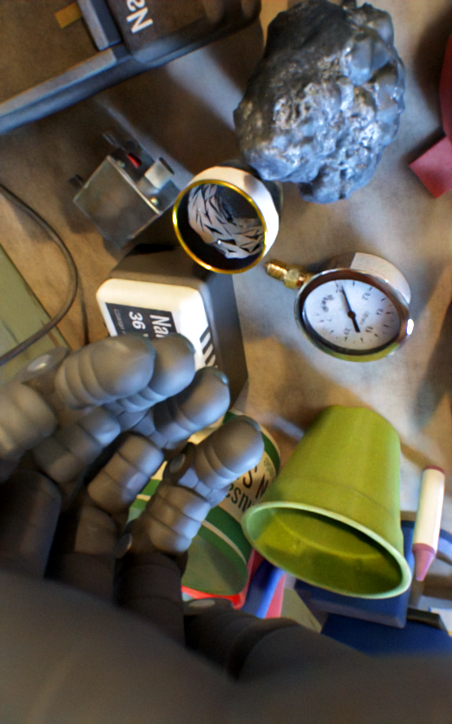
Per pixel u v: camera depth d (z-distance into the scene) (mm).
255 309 356
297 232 299
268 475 439
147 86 273
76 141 316
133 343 93
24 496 97
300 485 321
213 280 310
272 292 339
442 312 298
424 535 353
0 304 447
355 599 418
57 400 95
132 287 309
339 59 185
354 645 407
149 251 339
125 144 291
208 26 196
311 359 368
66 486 111
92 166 325
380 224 275
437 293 290
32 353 478
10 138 336
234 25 217
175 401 122
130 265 328
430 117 230
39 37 246
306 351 364
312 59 184
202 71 256
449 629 584
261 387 413
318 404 400
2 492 97
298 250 307
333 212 281
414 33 210
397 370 343
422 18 206
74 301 433
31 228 390
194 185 242
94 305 426
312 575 376
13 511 93
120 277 324
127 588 114
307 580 375
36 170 346
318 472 328
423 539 351
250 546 405
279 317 352
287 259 315
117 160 282
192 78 260
